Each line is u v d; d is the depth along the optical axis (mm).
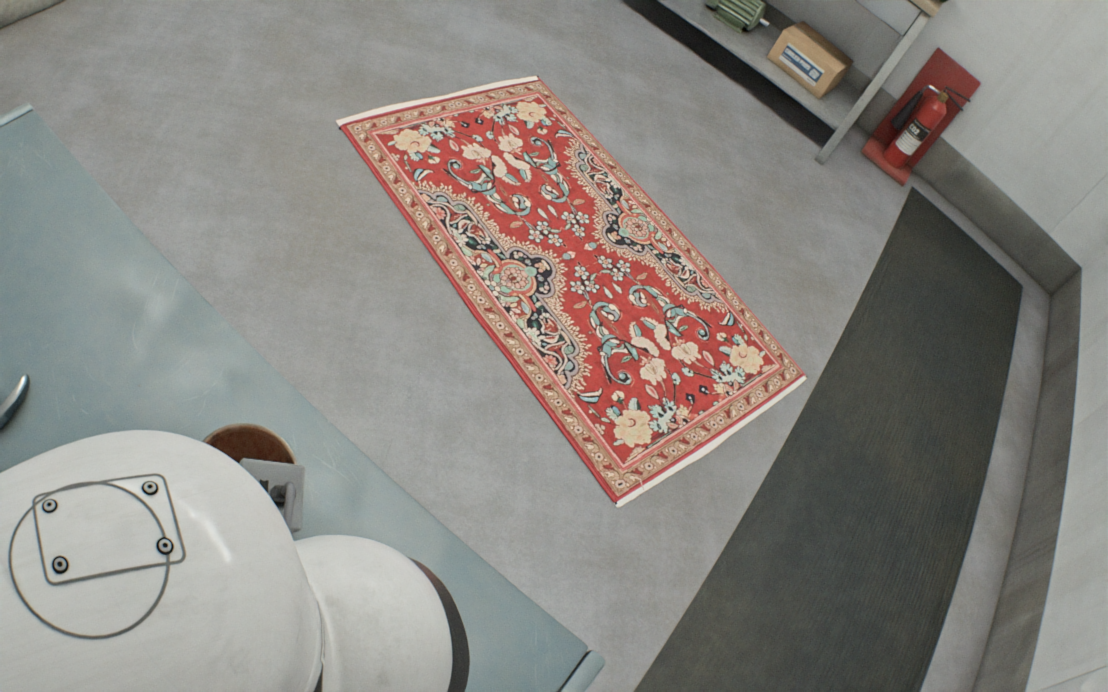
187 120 2169
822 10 3351
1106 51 2622
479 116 2595
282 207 2100
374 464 685
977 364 2778
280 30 2551
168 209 1963
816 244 2839
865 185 3242
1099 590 1661
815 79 3150
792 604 1888
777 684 1739
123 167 1989
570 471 1921
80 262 690
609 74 3036
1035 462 2508
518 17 3076
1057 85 2845
